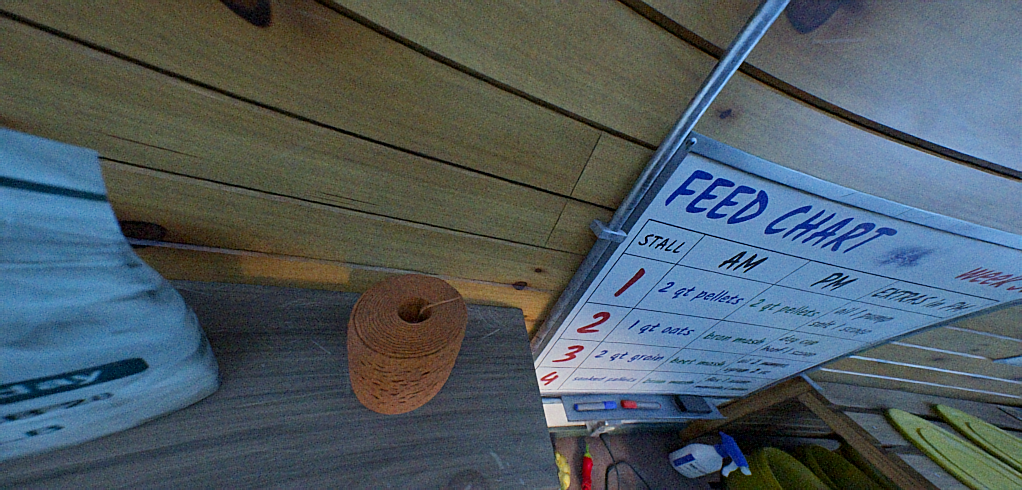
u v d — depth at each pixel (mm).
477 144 256
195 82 208
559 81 233
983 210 444
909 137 341
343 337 301
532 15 204
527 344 381
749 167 307
